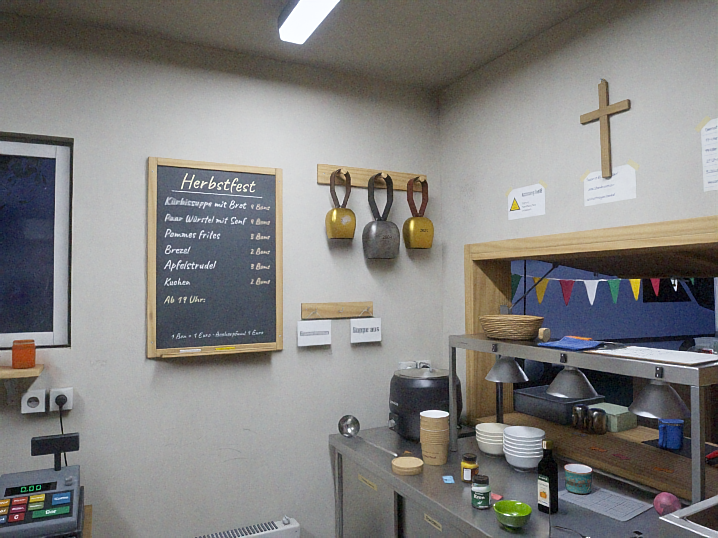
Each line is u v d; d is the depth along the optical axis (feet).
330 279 7.858
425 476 5.933
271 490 7.317
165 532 6.655
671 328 26.933
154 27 6.557
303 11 5.692
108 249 6.492
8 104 6.046
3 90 6.026
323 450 7.699
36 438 5.593
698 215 4.983
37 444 5.585
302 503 7.518
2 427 5.897
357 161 8.144
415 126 8.665
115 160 6.566
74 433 5.792
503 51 7.373
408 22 6.536
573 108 6.350
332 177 7.667
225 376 7.093
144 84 6.756
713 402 10.646
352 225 7.651
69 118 6.341
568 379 5.487
